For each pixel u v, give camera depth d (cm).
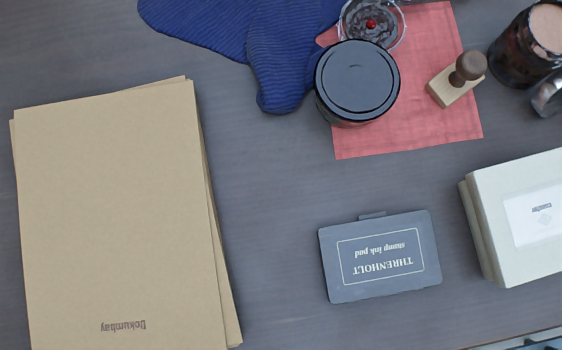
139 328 47.4
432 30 56.0
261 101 52.9
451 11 56.4
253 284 51.7
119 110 50.8
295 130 54.2
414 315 51.2
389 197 53.1
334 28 56.0
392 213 52.9
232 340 47.6
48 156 50.0
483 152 53.9
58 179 49.7
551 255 45.9
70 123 50.6
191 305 47.8
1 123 54.3
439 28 56.0
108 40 55.8
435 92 52.9
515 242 46.0
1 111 54.5
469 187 48.9
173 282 48.2
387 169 53.6
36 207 49.2
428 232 50.9
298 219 52.7
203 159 50.7
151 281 48.2
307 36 54.2
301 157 53.7
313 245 52.3
